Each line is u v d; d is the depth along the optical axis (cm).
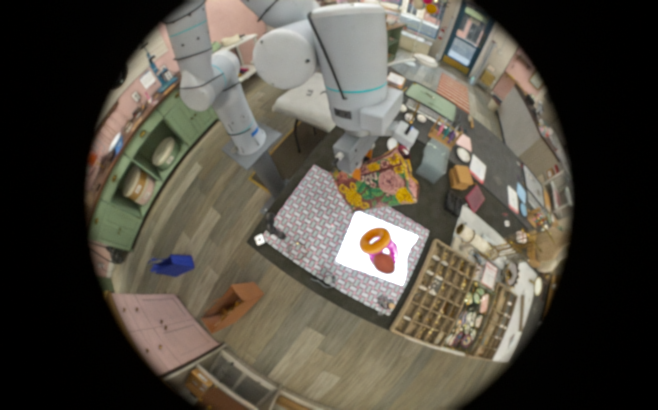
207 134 193.4
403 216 59.0
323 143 70.4
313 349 109.8
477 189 62.0
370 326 117.5
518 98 147.8
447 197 59.5
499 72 205.6
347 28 12.3
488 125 213.1
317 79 117.2
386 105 21.6
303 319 120.3
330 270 52.7
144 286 114.5
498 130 212.0
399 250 54.6
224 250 139.7
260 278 132.1
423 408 70.1
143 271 121.7
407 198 37.1
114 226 92.0
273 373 97.8
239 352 103.7
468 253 52.7
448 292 46.0
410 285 50.3
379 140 71.3
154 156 150.3
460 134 61.3
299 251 54.8
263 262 137.3
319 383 95.3
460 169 59.1
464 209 59.8
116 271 111.8
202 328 107.7
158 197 159.2
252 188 162.2
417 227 57.4
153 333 51.5
